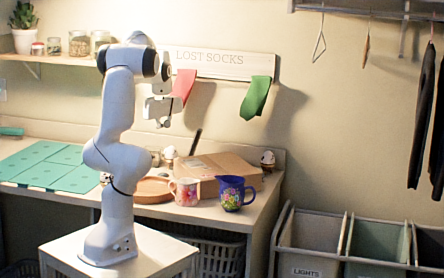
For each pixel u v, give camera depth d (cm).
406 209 266.9
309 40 258.3
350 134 264.7
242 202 228.1
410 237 269.9
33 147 291.3
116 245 200.7
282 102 269.3
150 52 197.4
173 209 229.1
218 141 282.0
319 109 265.5
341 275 284.5
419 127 211.3
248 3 261.1
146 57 196.5
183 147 286.5
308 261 236.9
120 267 198.5
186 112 283.3
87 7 282.5
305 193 278.1
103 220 204.1
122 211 201.8
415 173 219.9
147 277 193.9
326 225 268.2
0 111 312.7
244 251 255.7
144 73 198.3
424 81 208.7
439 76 237.8
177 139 286.2
